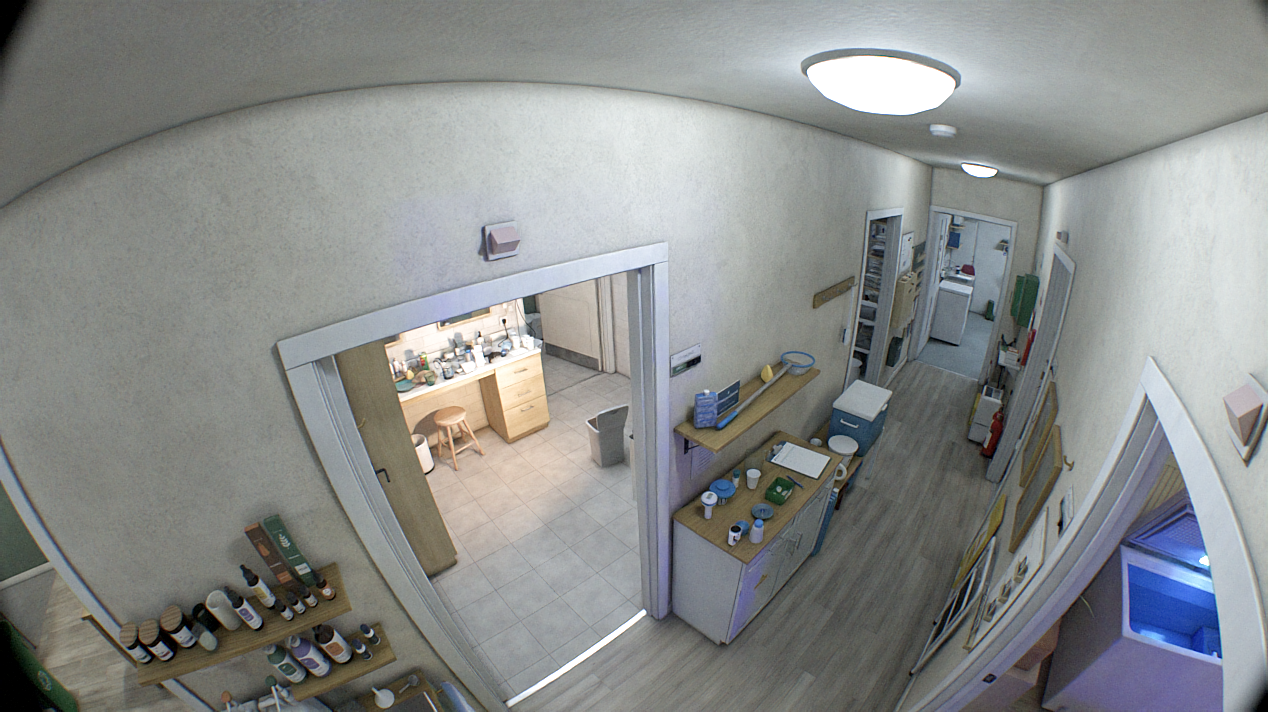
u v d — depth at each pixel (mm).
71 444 291
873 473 3278
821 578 2375
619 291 4749
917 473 3195
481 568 2509
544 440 3927
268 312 658
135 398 437
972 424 3485
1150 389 464
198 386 558
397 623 1019
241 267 593
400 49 507
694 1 459
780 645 1961
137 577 403
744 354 1980
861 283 2939
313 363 755
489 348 3676
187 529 538
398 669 1038
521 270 1083
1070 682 951
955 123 1136
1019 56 397
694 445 1880
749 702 1650
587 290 4898
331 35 368
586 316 5042
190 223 485
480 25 486
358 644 813
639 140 1227
